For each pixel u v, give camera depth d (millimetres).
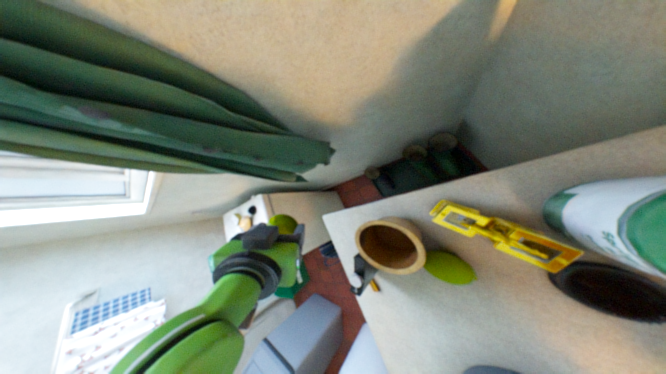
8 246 811
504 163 656
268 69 265
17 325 737
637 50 192
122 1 159
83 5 156
